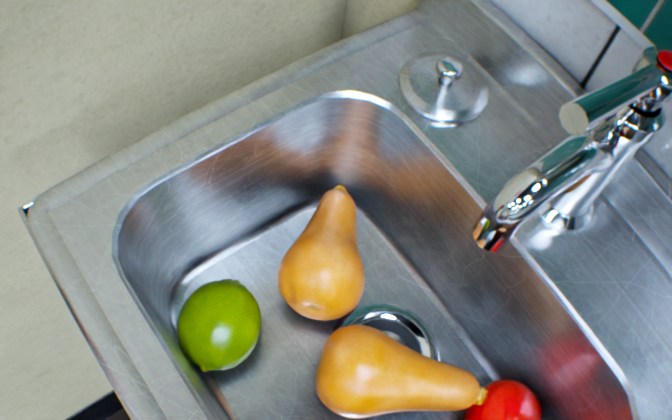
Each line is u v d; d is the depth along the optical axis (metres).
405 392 0.403
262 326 0.479
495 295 0.419
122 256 0.379
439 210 0.428
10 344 0.742
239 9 0.499
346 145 0.462
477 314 0.450
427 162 0.411
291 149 0.445
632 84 0.237
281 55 0.589
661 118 0.275
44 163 0.517
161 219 0.418
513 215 0.287
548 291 0.367
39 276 0.660
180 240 0.453
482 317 0.446
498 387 0.415
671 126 0.320
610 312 0.356
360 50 0.431
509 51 0.391
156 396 0.333
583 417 0.385
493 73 0.419
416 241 0.475
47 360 0.845
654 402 0.334
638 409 0.332
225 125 0.402
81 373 0.958
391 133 0.429
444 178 0.404
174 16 0.463
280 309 0.484
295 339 0.475
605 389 0.358
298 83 0.417
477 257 0.416
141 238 0.409
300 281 0.429
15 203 0.536
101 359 0.340
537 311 0.386
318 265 0.424
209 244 0.482
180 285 0.488
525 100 0.406
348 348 0.406
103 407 1.148
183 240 0.456
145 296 0.410
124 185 0.384
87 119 0.505
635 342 0.348
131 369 0.338
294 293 0.439
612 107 0.230
